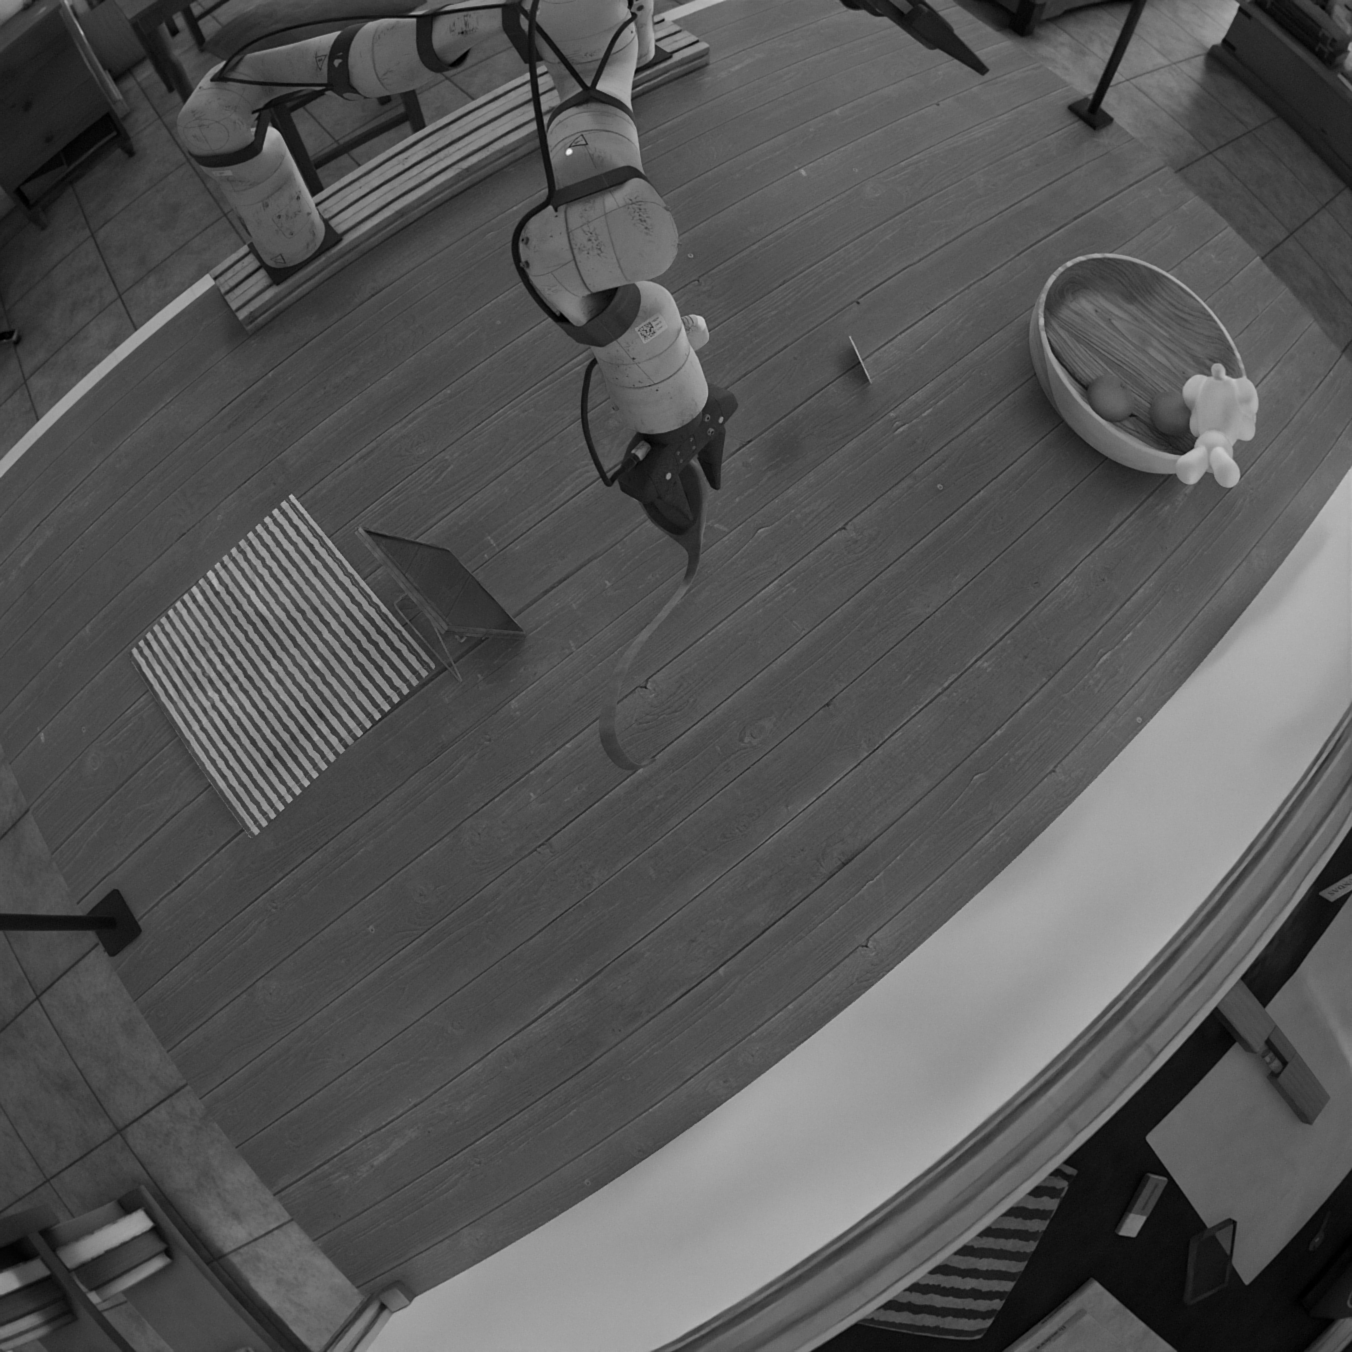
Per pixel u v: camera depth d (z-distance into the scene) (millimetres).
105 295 1953
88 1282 1052
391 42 705
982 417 1057
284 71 772
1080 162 1159
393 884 948
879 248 1112
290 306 1105
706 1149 776
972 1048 564
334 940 935
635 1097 899
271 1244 1473
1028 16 2030
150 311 1932
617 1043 912
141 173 2055
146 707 991
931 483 1038
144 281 1955
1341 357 1093
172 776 974
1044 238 1121
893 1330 618
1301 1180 623
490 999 922
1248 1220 618
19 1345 692
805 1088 754
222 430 1067
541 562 1022
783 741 977
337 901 944
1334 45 1603
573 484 1041
